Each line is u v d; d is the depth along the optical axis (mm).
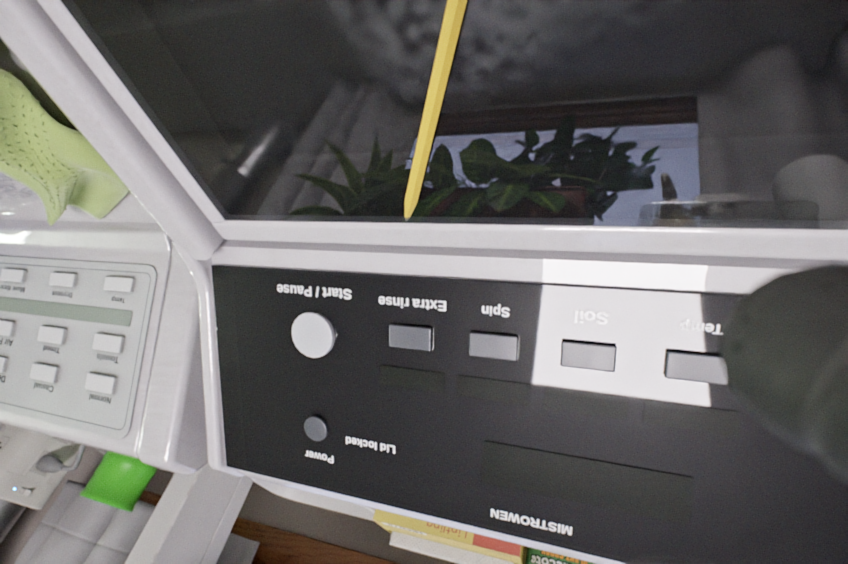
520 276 274
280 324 337
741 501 249
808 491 238
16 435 732
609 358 257
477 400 293
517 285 272
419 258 294
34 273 455
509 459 291
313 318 321
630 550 275
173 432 372
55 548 745
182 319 385
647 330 252
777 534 246
